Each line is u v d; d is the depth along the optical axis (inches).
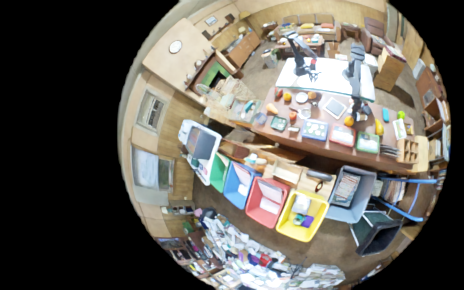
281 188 28.48
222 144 42.75
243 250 38.30
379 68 39.29
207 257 24.16
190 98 73.03
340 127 25.22
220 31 67.83
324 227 41.28
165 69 31.63
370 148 20.87
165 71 32.54
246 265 28.55
